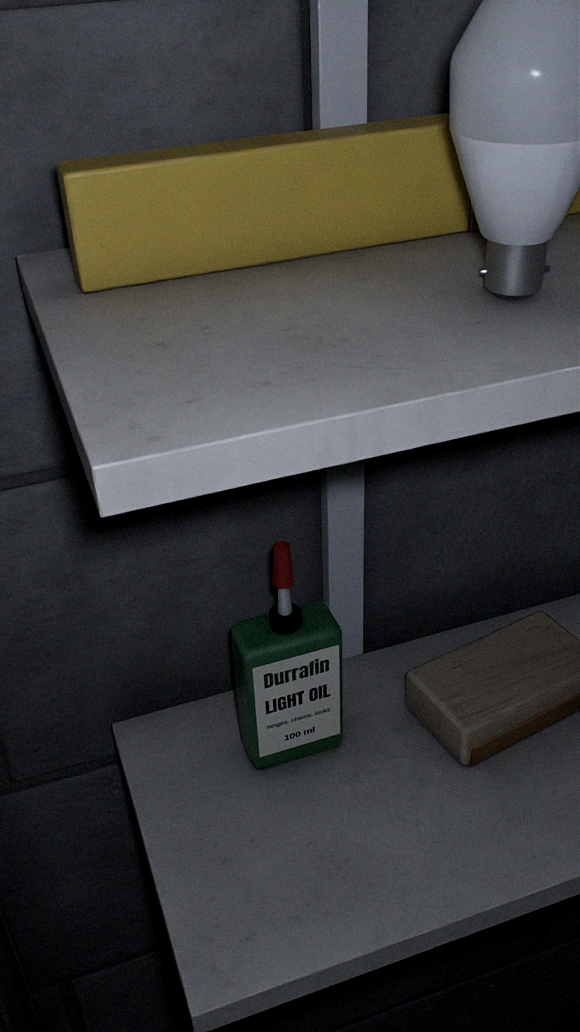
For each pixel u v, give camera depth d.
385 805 0.540
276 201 0.393
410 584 0.643
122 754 0.579
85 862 0.681
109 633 0.580
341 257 0.411
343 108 0.446
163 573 0.570
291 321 0.357
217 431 0.291
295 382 0.316
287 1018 0.890
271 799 0.547
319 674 0.534
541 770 0.556
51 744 0.612
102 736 0.623
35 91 0.411
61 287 0.395
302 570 0.605
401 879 0.501
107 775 0.643
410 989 0.938
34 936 0.706
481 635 0.653
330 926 0.481
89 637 0.577
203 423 0.295
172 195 0.378
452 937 0.488
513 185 0.326
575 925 0.985
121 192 0.371
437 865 0.507
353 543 0.591
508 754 0.567
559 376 0.317
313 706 0.546
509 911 0.494
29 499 0.514
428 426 0.309
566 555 0.680
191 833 0.530
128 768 0.570
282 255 0.407
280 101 0.448
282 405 0.303
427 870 0.505
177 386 0.317
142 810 0.544
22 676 0.575
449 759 0.566
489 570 0.662
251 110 0.446
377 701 0.607
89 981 0.758
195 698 0.633
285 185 0.391
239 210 0.390
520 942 0.963
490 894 0.492
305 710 0.545
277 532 0.582
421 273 0.392
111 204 0.372
